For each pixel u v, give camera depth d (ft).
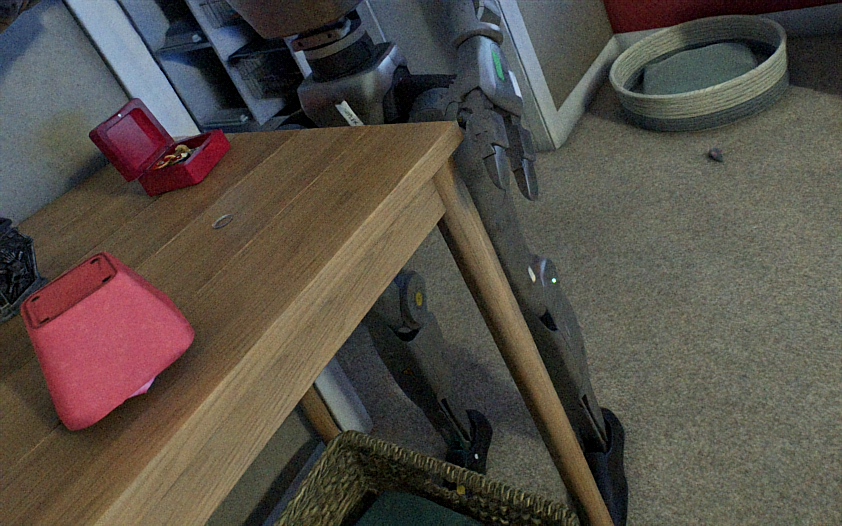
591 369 4.314
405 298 3.532
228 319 1.771
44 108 3.218
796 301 4.210
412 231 2.206
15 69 3.143
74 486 1.473
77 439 1.602
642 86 7.102
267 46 9.998
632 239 5.183
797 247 4.559
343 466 3.662
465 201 2.387
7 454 1.661
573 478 2.861
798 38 6.828
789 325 4.087
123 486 1.414
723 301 4.394
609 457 3.621
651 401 3.982
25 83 3.168
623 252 5.098
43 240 2.782
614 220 5.450
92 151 3.360
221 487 1.653
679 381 4.025
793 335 4.024
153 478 1.441
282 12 2.732
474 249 2.410
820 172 5.086
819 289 4.227
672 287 4.639
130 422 1.576
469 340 4.921
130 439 1.526
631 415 3.954
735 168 5.461
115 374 1.555
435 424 3.890
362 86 2.841
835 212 4.706
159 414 1.558
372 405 4.761
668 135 6.198
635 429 3.875
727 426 3.708
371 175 2.160
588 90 7.258
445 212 2.359
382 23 7.417
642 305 4.599
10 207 3.097
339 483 3.643
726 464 3.549
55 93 3.256
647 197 5.546
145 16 10.162
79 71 3.340
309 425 4.244
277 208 2.217
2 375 1.985
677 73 6.508
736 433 3.661
